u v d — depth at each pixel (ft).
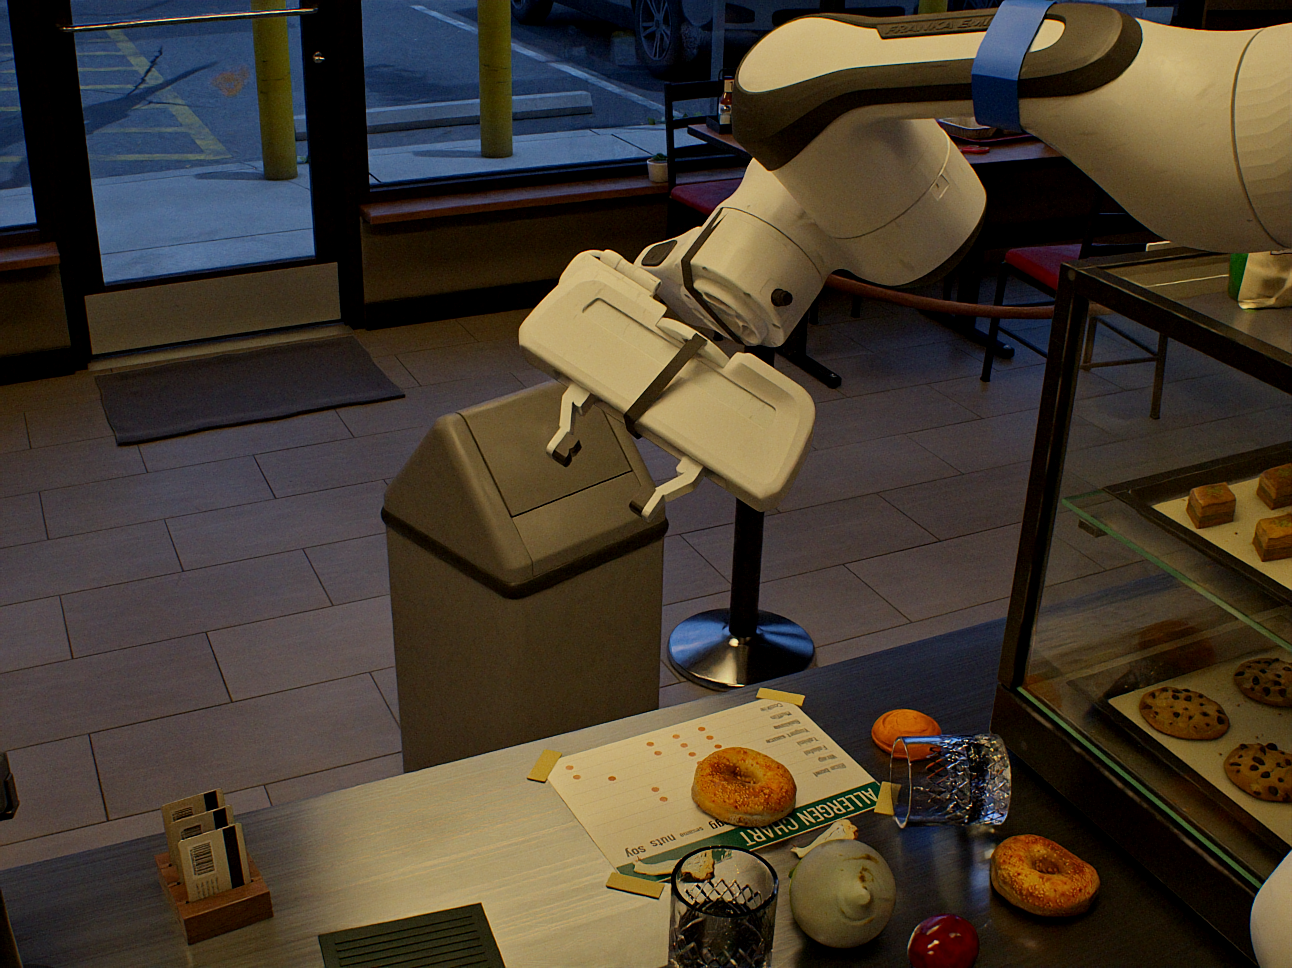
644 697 8.545
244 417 14.277
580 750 4.615
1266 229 2.184
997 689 4.584
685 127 16.884
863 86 2.509
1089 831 4.277
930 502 12.977
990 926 3.907
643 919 3.921
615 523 7.845
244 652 10.515
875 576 11.749
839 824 4.283
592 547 7.760
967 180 2.809
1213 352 3.497
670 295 3.244
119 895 3.925
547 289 17.448
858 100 2.535
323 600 11.216
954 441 14.202
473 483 7.462
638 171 17.427
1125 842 4.120
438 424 7.515
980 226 2.843
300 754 9.430
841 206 2.754
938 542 12.295
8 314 14.782
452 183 16.455
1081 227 20.796
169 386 15.013
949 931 3.737
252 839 4.169
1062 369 4.038
